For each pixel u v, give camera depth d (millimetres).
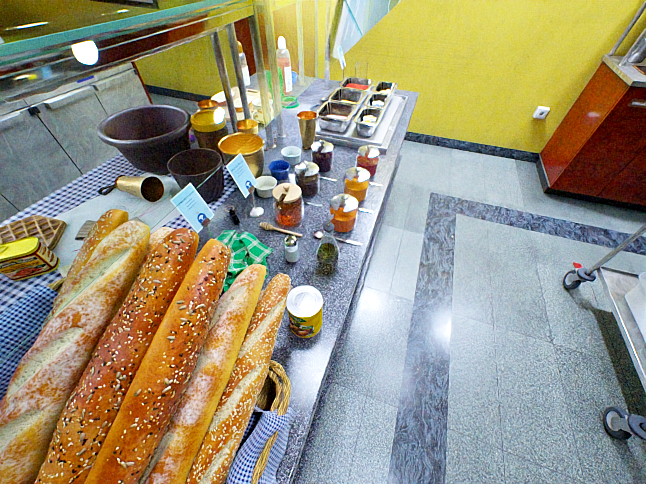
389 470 1147
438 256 1920
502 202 2330
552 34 2107
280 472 468
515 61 2278
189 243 403
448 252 1946
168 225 853
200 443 384
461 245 1993
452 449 1198
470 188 2454
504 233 2084
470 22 2205
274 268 752
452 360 1447
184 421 370
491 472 1152
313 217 892
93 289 360
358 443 1204
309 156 1139
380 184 1015
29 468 343
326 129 1228
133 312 365
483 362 1445
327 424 1247
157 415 336
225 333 403
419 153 2839
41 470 338
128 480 326
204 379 383
